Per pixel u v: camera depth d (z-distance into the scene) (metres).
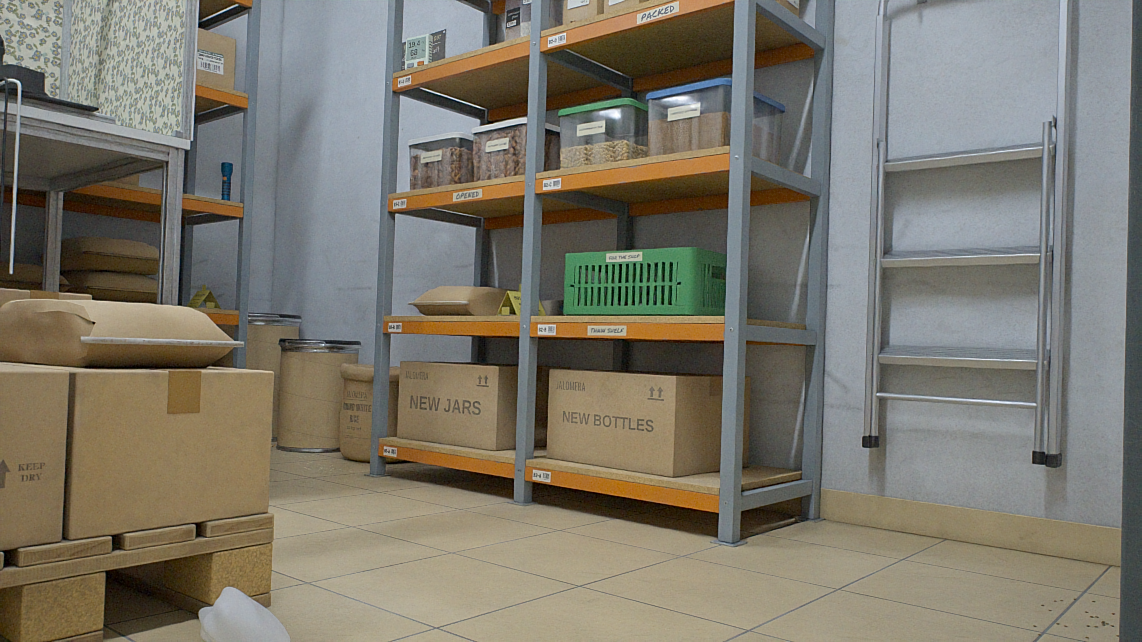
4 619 1.103
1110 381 1.842
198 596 1.288
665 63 2.492
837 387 2.228
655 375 2.096
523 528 1.995
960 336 2.040
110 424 1.157
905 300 2.126
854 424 2.196
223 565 1.280
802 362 2.293
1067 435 1.890
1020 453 1.948
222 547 1.278
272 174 3.970
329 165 3.716
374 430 2.708
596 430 2.215
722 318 1.929
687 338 1.985
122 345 1.220
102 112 2.594
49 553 1.094
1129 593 0.447
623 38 2.305
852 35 2.239
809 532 2.063
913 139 2.128
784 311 2.331
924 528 2.068
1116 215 1.847
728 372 1.912
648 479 2.040
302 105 3.868
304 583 1.480
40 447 1.091
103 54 2.606
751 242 2.403
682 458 2.078
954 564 1.786
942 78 2.089
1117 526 1.824
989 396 1.995
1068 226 1.904
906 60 2.147
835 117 2.260
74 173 2.595
